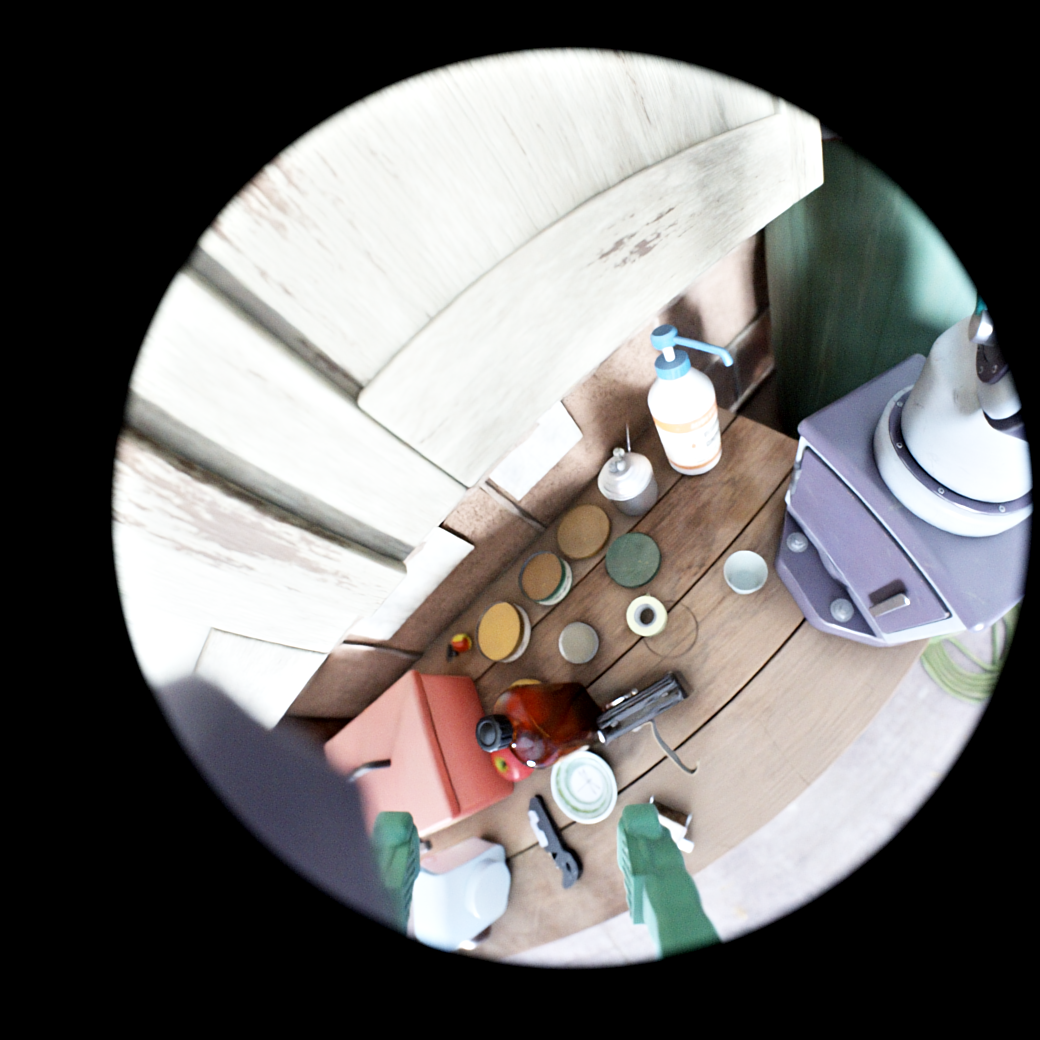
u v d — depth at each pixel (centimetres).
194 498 5.8
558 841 28.6
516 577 55.6
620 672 38.6
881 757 58.5
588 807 30.0
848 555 22.2
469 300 8.6
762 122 8.6
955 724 49.7
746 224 12.3
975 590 10.3
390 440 9.7
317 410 7.7
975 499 10.6
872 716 21.9
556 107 6.1
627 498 43.0
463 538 48.2
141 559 5.6
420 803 27.5
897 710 62.5
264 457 7.3
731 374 65.9
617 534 49.7
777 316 42.1
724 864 63.4
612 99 6.5
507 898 26.8
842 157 15.0
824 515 23.8
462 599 56.2
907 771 51.9
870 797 54.1
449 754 32.8
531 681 40.9
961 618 10.7
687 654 35.7
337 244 6.0
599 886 24.4
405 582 45.0
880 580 18.5
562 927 22.4
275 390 6.7
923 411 11.7
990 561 10.2
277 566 8.4
